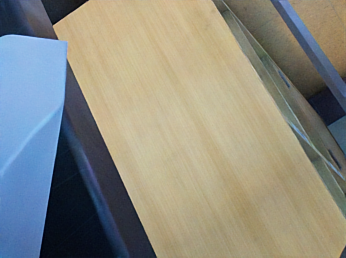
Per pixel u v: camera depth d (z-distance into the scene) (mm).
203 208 1304
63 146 214
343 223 1197
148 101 1426
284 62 2320
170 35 1458
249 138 1314
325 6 2161
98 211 202
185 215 1313
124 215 210
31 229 145
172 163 1359
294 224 1228
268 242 1236
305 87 2509
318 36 2279
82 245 200
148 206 1348
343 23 2278
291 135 1284
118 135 1426
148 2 1507
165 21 1474
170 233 1312
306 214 1226
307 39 1673
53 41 156
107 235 198
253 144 1307
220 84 1375
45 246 205
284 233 1230
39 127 128
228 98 1358
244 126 1326
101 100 1471
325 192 1226
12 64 145
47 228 206
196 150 1348
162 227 1323
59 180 210
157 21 1482
